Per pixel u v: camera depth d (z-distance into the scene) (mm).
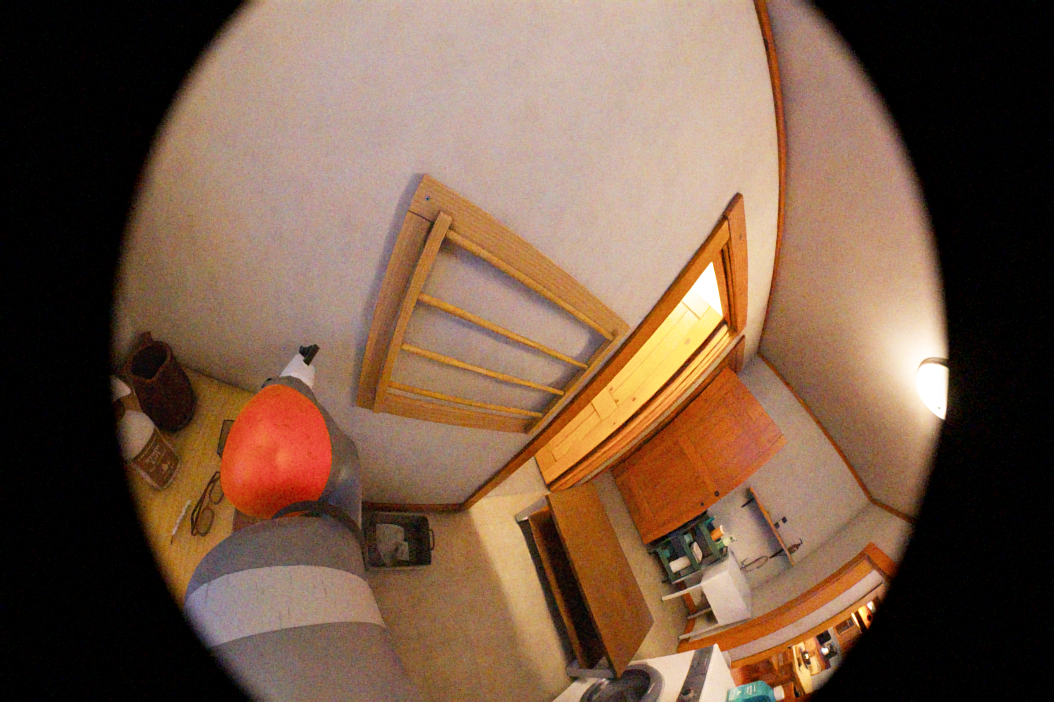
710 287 1421
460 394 640
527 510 1515
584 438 1838
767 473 1584
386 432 641
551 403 783
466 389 635
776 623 652
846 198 268
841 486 874
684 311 1415
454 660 661
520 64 225
